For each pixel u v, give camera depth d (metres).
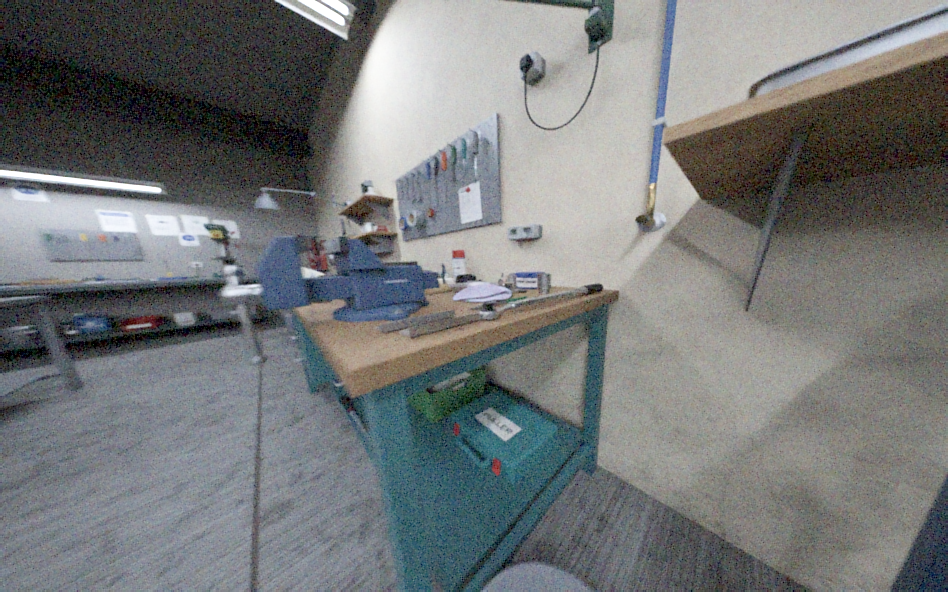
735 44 0.471
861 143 0.280
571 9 0.666
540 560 0.608
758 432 0.553
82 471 0.920
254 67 2.095
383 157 1.685
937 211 0.363
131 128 2.626
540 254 0.892
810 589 0.539
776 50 0.439
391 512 0.294
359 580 0.579
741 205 0.506
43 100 2.288
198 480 0.867
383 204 1.750
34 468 0.941
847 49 0.199
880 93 0.191
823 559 0.516
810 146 0.284
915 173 0.369
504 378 1.179
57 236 2.423
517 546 0.537
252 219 3.364
